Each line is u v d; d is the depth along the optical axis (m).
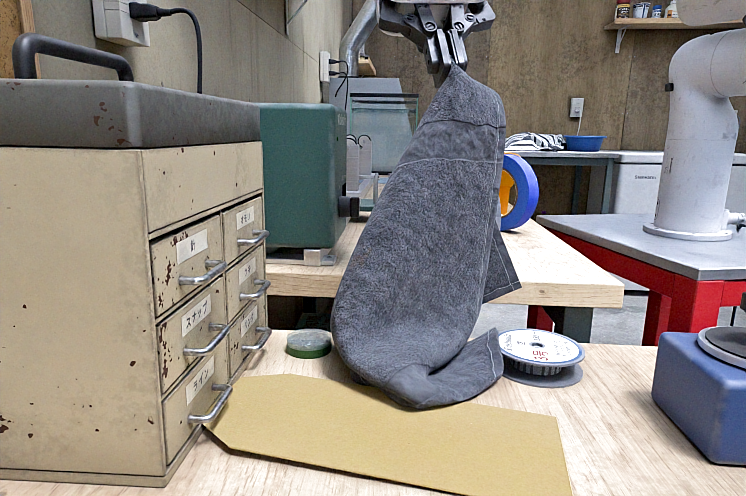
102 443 0.313
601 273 0.593
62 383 0.306
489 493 0.313
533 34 3.348
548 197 3.569
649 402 0.429
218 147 0.388
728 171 0.809
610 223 0.958
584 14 3.302
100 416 0.309
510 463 0.342
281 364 0.485
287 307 1.736
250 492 0.315
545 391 0.443
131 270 0.287
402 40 3.413
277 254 0.632
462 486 0.318
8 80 0.270
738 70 0.732
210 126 0.371
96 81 0.268
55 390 0.308
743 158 2.884
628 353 0.523
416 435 0.368
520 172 0.786
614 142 3.459
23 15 0.492
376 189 0.884
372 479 0.328
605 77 3.375
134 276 0.288
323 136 0.569
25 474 0.322
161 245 0.302
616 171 3.003
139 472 0.316
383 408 0.401
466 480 0.324
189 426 0.352
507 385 0.452
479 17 0.476
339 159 0.615
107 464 0.316
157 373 0.302
